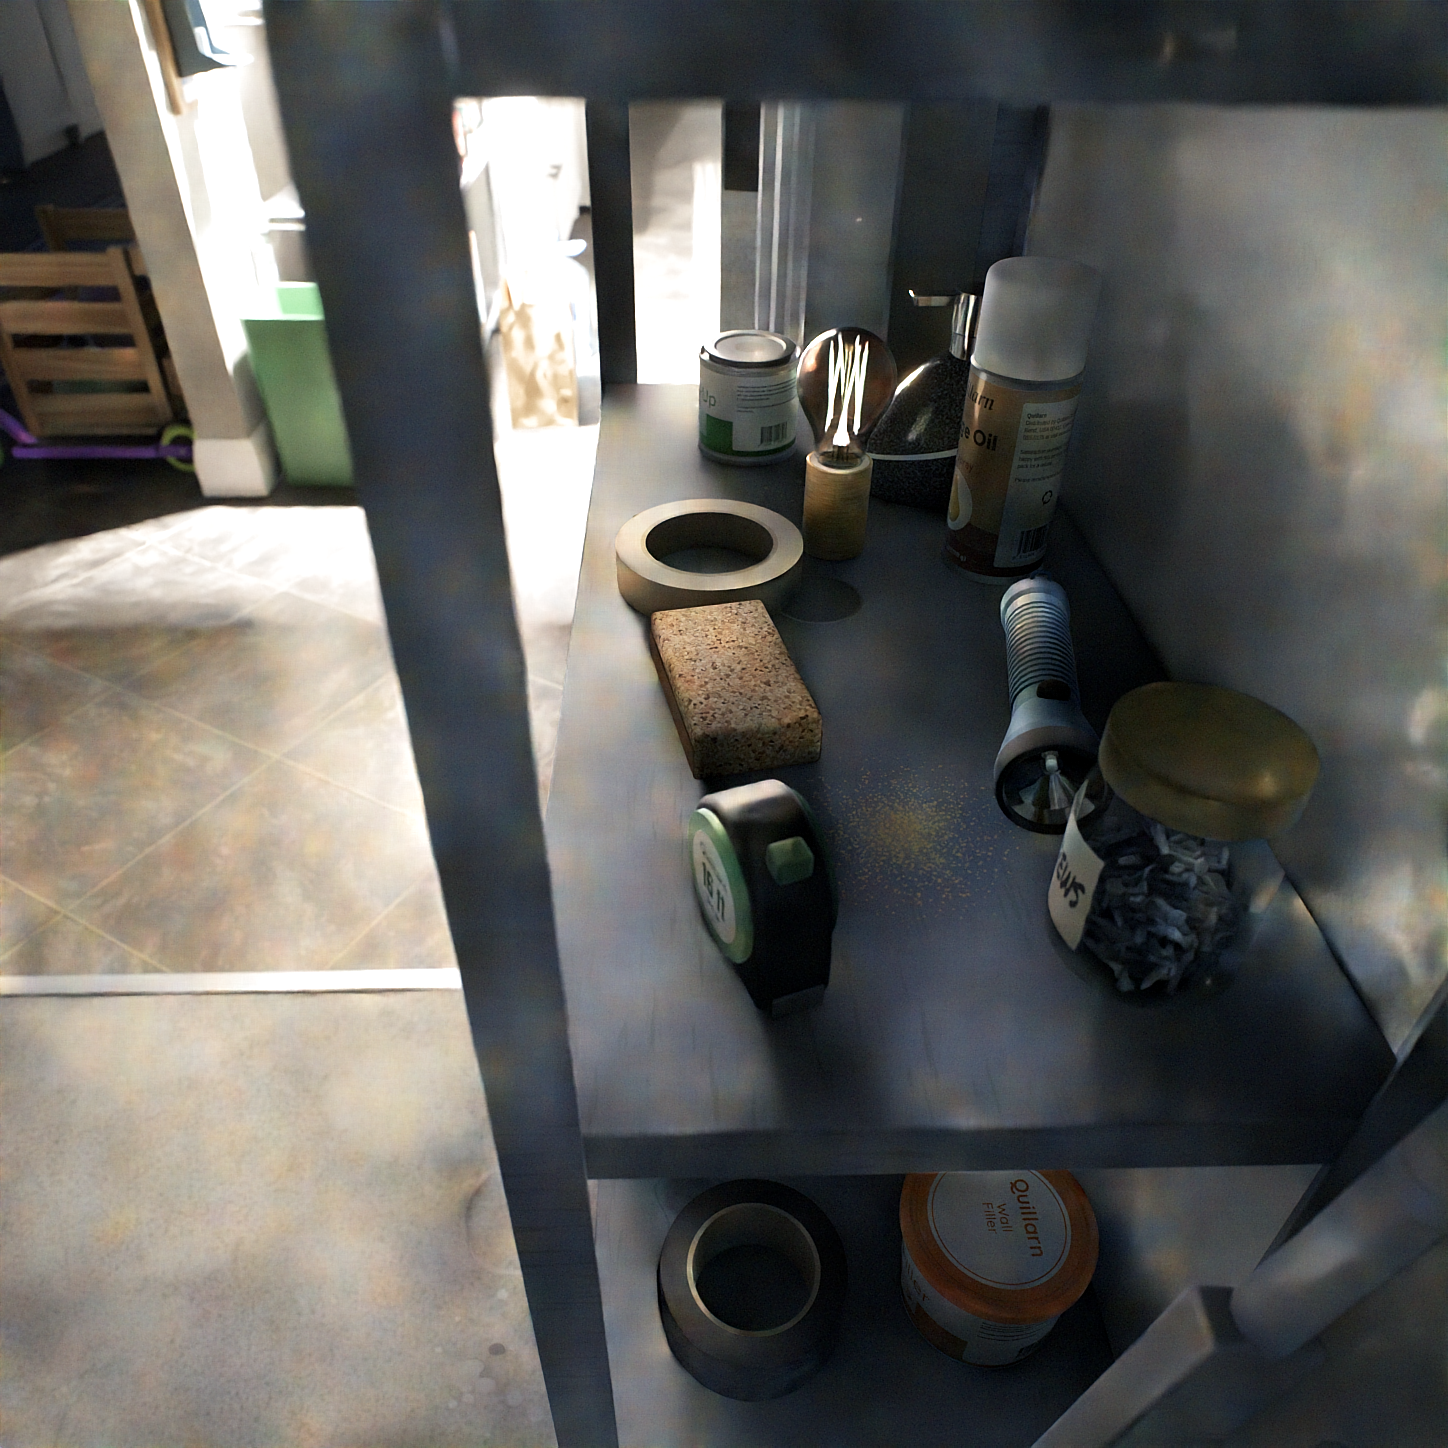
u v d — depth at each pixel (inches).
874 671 23.37
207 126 94.45
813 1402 25.85
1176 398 23.36
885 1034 16.11
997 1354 25.70
